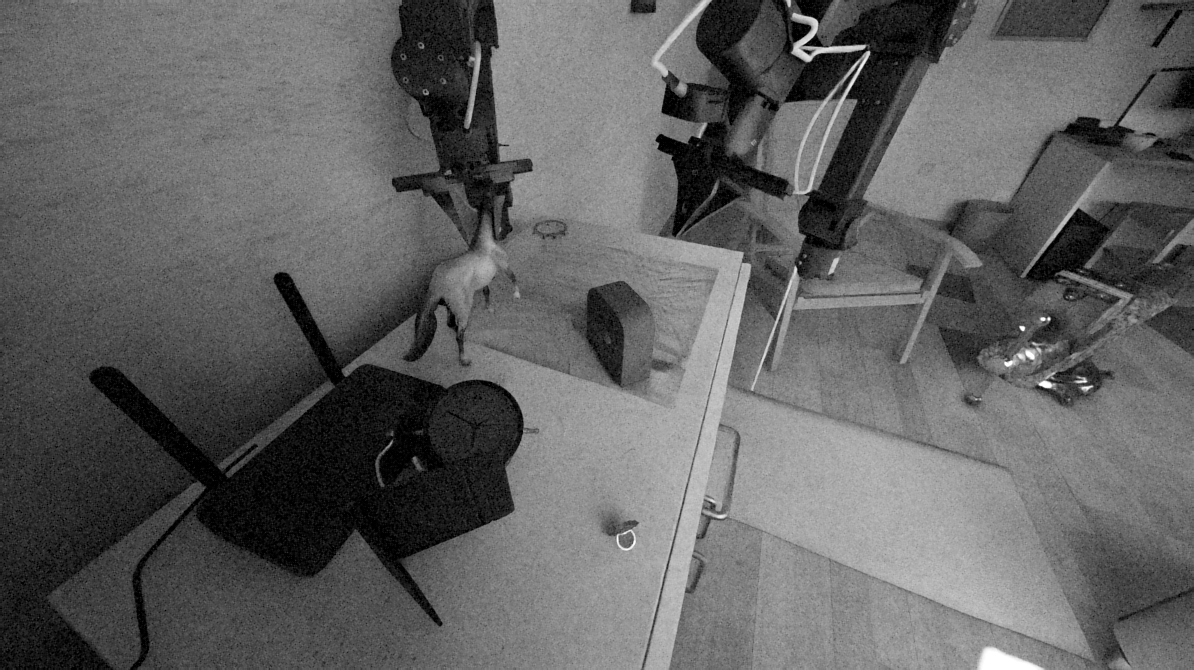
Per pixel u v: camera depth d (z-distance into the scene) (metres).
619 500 0.367
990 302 2.234
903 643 1.018
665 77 0.321
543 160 1.110
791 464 1.420
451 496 0.307
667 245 0.776
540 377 0.492
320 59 0.523
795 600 1.094
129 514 0.452
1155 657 0.884
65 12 0.333
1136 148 2.024
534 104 1.004
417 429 0.394
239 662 0.275
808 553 1.189
